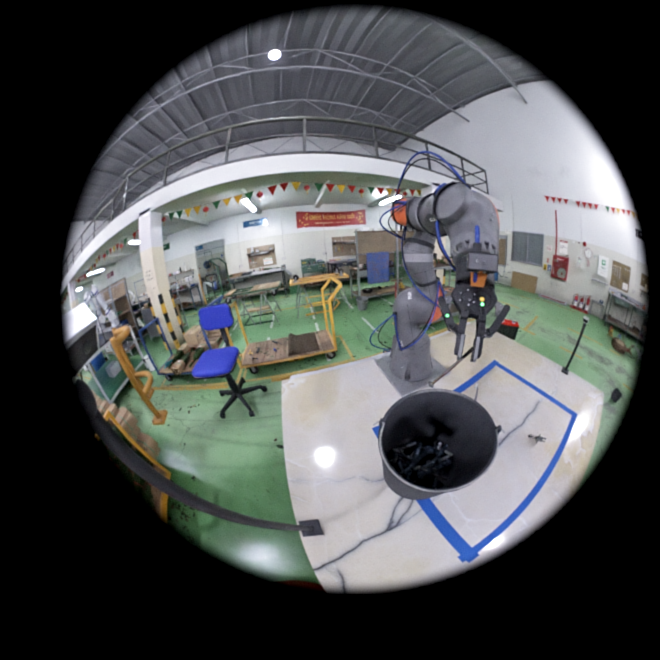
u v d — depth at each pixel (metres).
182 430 0.826
